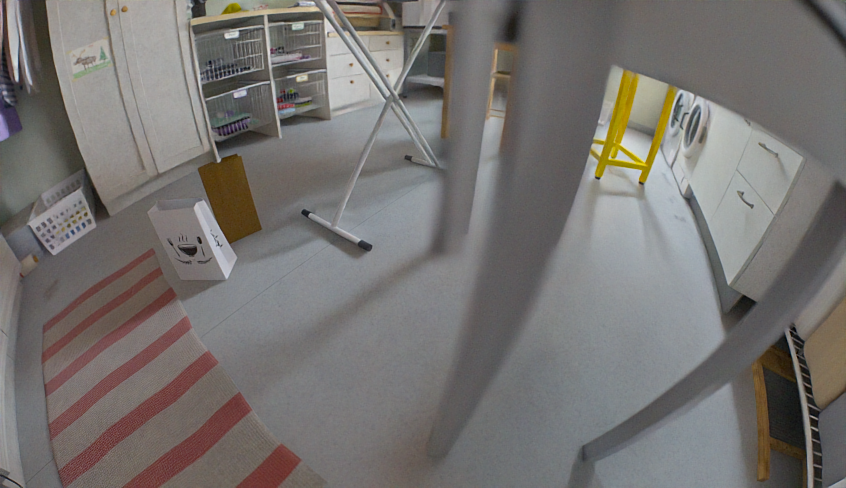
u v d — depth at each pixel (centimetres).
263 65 158.1
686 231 117.1
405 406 59.3
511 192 13.7
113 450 36.1
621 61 9.4
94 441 35.4
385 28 238.2
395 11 290.5
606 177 159.4
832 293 26.6
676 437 45.4
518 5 10.7
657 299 82.5
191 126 136.5
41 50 59.8
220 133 162.4
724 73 7.8
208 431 48.0
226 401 54.4
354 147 175.0
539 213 14.1
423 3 221.5
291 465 45.8
